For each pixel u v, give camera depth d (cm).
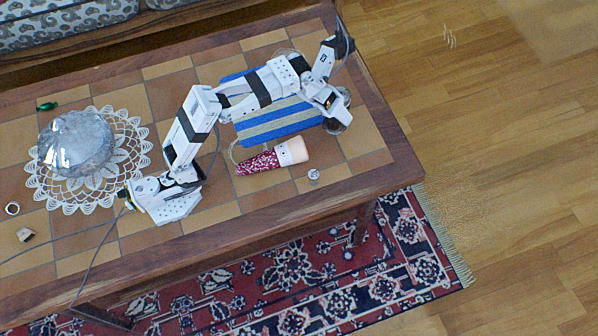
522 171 139.3
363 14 170.1
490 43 162.4
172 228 79.9
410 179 83.4
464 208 134.3
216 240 78.9
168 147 71.2
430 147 143.8
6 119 91.1
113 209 81.8
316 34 99.6
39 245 78.7
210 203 81.9
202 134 66.0
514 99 151.4
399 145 86.6
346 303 122.1
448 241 129.9
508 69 157.0
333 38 75.4
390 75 157.0
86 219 81.1
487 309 121.2
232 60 96.8
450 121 148.0
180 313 121.9
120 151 87.1
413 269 125.8
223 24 169.4
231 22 169.8
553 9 169.0
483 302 122.1
